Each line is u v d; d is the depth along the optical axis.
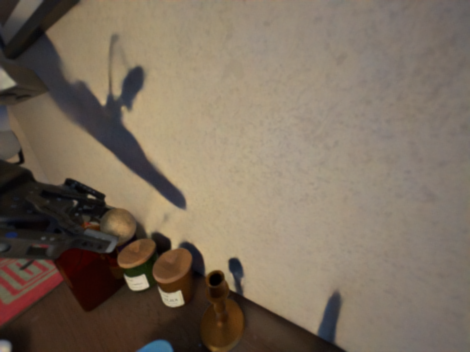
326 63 0.162
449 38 0.123
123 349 0.296
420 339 0.210
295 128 0.196
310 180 0.209
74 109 0.458
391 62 0.141
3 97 0.155
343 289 0.239
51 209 0.193
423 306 0.195
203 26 0.208
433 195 0.157
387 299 0.213
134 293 0.389
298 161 0.208
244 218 0.287
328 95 0.170
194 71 0.236
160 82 0.274
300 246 0.250
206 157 0.281
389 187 0.171
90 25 0.309
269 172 0.233
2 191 0.178
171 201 0.380
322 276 0.249
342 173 0.188
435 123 0.141
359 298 0.232
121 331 0.321
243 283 0.353
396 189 0.169
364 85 0.154
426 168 0.153
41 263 0.486
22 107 0.679
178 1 0.212
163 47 0.247
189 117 0.269
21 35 0.414
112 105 0.363
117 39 0.288
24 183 0.204
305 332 0.301
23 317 0.356
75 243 0.193
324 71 0.165
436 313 0.191
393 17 0.132
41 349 0.303
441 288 0.180
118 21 0.272
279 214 0.249
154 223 0.459
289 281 0.286
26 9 0.378
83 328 0.330
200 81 0.237
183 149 0.302
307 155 0.200
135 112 0.332
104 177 0.518
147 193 0.421
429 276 0.181
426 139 0.146
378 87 0.150
